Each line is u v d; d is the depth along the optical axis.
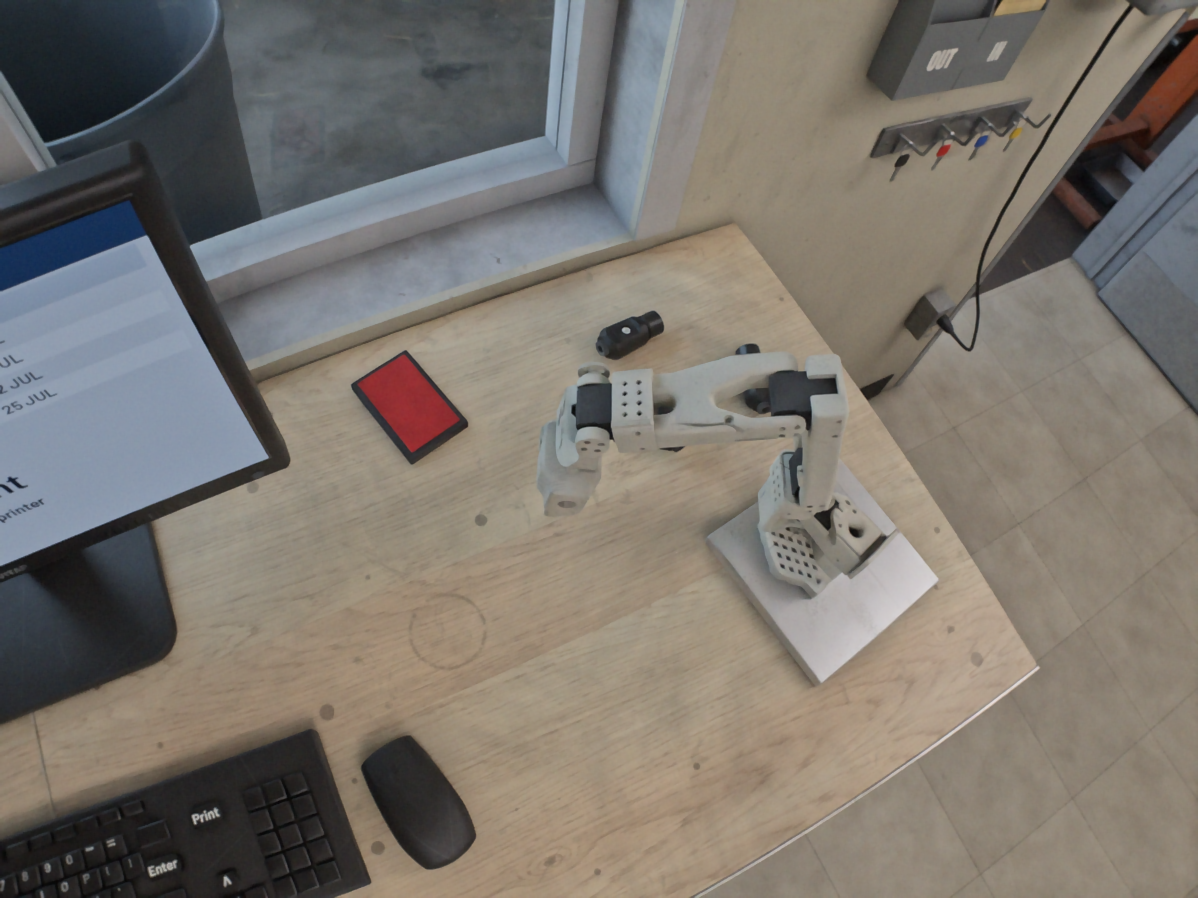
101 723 0.583
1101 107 1.092
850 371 1.643
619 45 0.712
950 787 1.456
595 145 0.839
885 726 0.642
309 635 0.641
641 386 0.520
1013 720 1.532
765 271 0.880
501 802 0.591
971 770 1.475
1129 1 0.711
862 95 0.803
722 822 0.595
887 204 1.056
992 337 2.049
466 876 0.560
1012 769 1.479
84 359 0.404
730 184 0.847
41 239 0.325
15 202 0.311
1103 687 1.579
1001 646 0.684
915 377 1.951
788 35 0.672
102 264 0.357
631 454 0.751
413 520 0.700
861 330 1.455
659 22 0.632
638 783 0.607
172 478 0.546
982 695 0.660
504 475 0.729
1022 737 1.514
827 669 0.648
